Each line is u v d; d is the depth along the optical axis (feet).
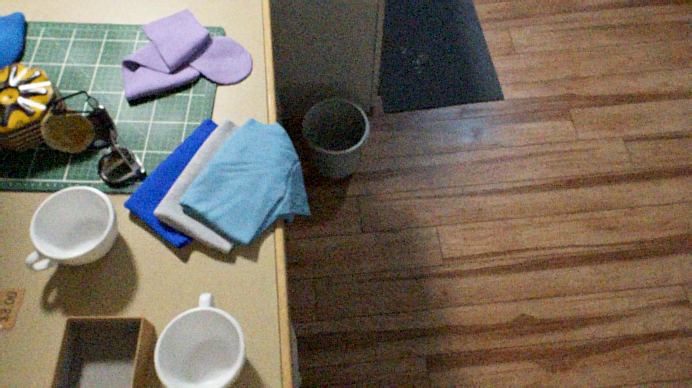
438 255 5.051
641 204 5.277
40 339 2.237
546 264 5.011
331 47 4.861
